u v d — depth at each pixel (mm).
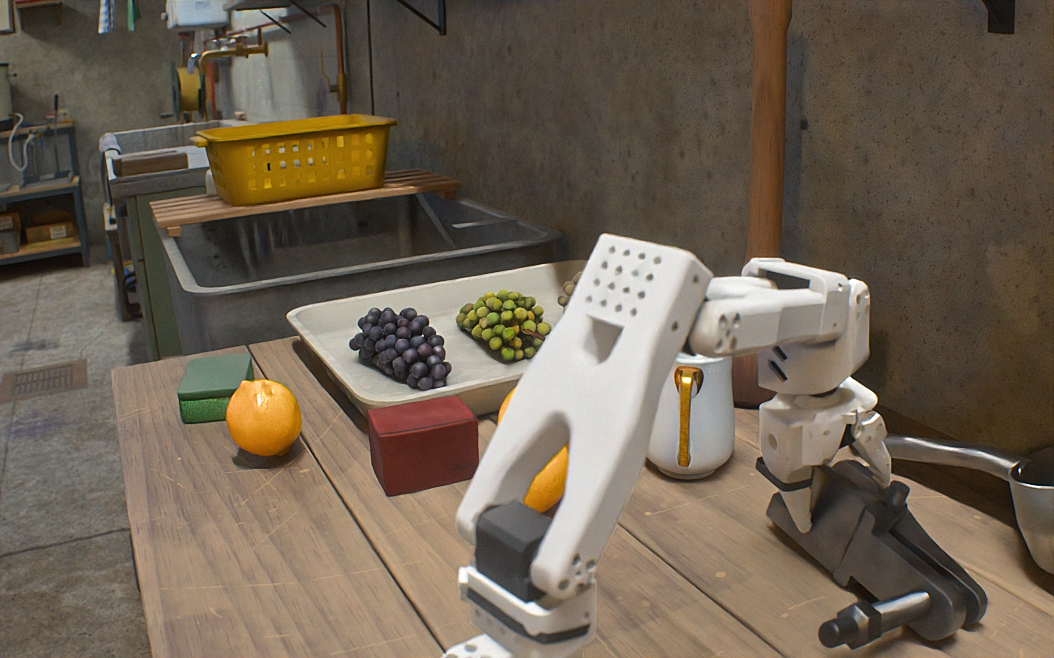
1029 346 611
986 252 636
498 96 1371
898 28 671
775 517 550
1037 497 452
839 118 755
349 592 513
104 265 4735
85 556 1893
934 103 655
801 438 471
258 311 993
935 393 707
